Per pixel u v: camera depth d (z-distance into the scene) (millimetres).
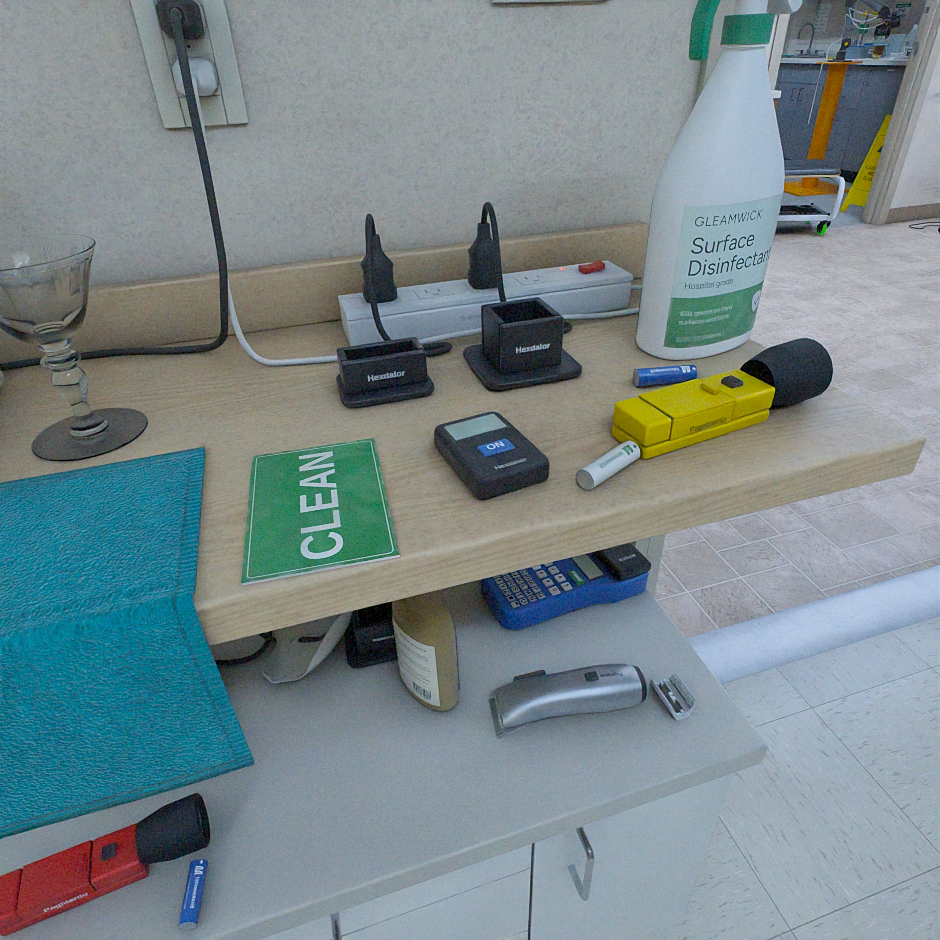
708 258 498
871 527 1727
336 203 616
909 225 4256
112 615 314
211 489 413
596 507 383
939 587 1529
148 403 517
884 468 438
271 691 704
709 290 513
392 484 411
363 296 602
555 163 658
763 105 463
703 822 747
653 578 1053
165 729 359
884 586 1538
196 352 602
